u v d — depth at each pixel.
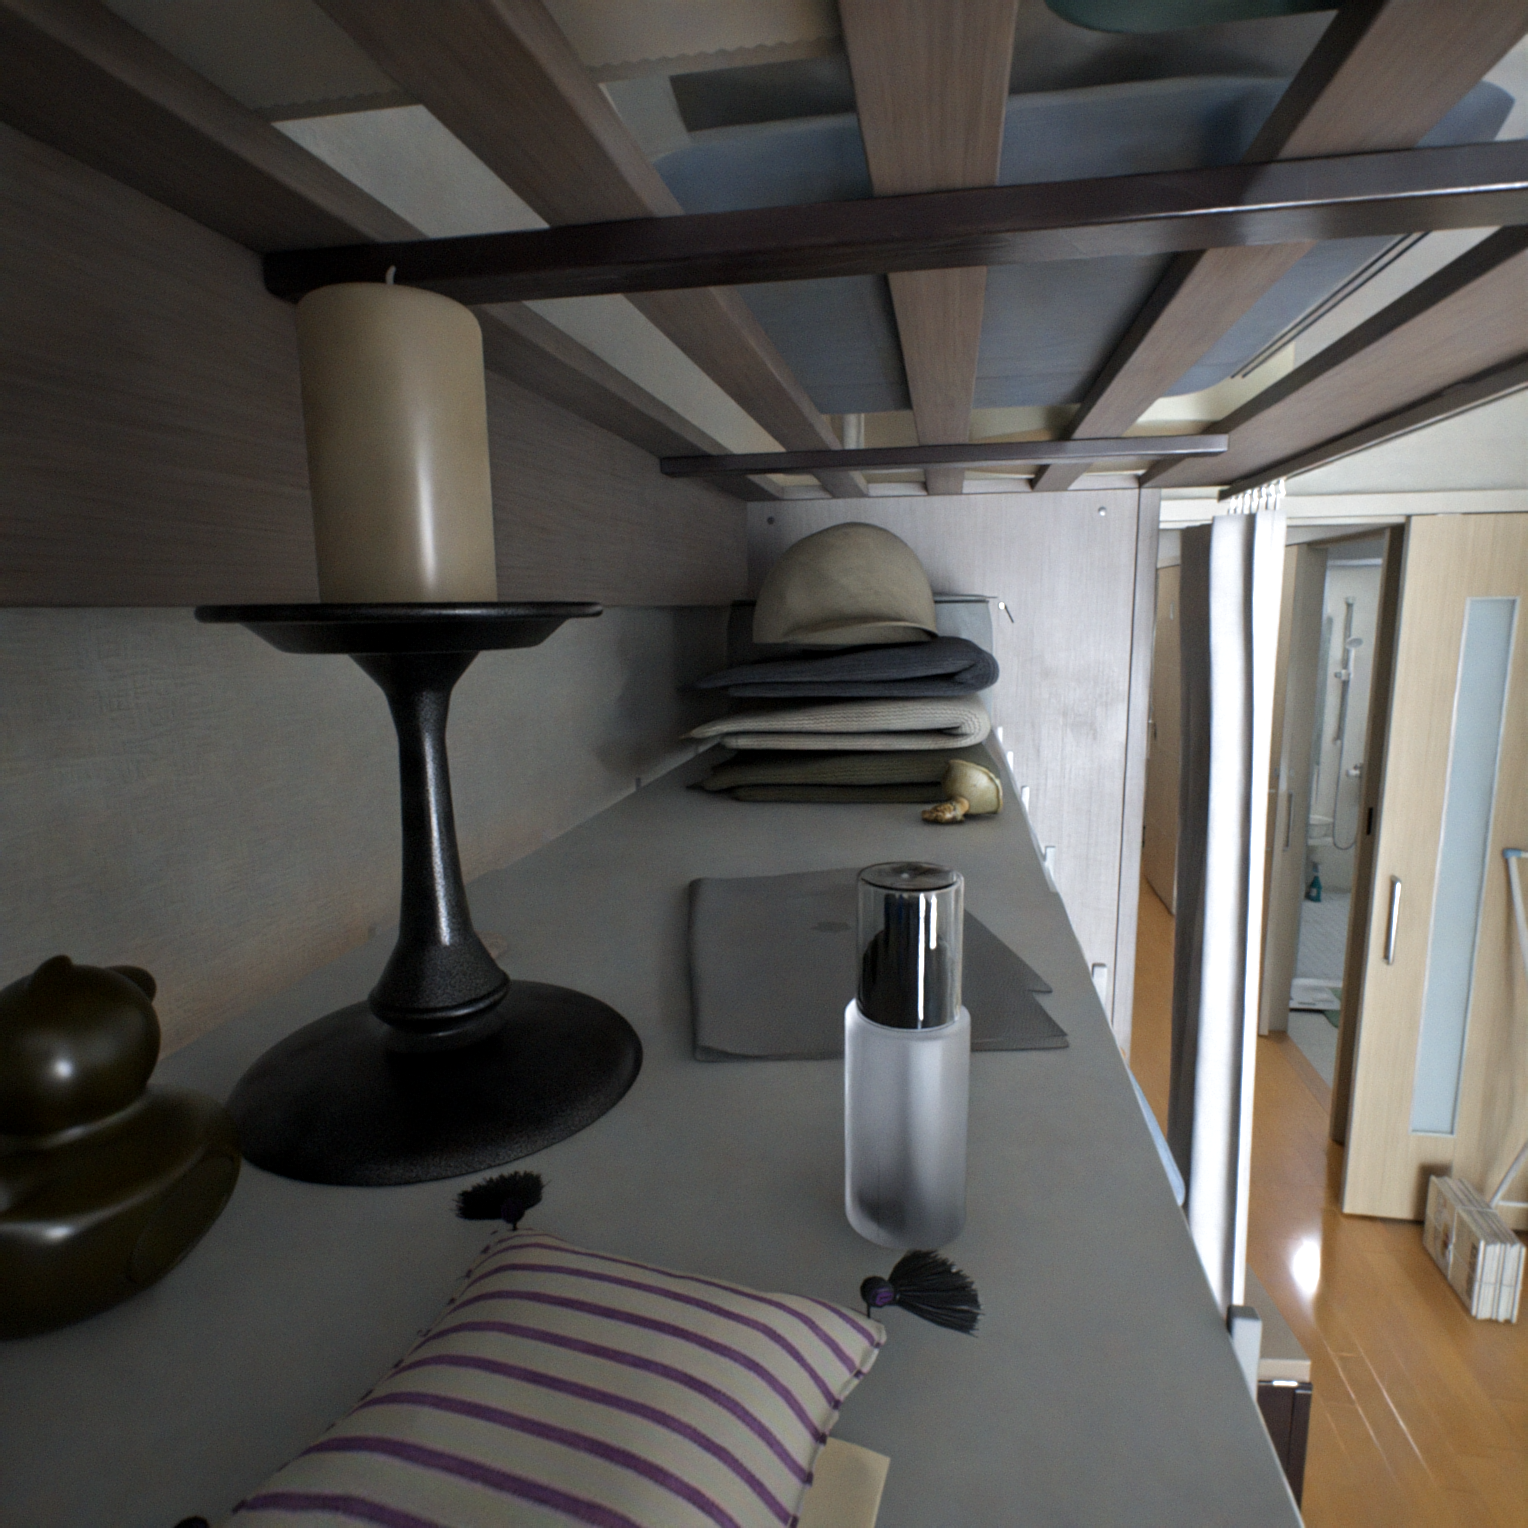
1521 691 2.506
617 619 1.008
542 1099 0.327
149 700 0.419
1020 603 1.430
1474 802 2.584
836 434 2.765
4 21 0.265
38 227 0.330
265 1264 0.263
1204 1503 0.190
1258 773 1.188
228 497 0.419
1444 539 2.481
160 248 0.381
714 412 1.400
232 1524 0.170
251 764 0.481
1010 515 1.412
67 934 0.382
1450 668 2.528
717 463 1.025
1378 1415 2.132
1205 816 1.368
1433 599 2.508
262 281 0.437
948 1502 0.191
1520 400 2.439
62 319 0.340
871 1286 0.218
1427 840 2.609
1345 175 0.352
